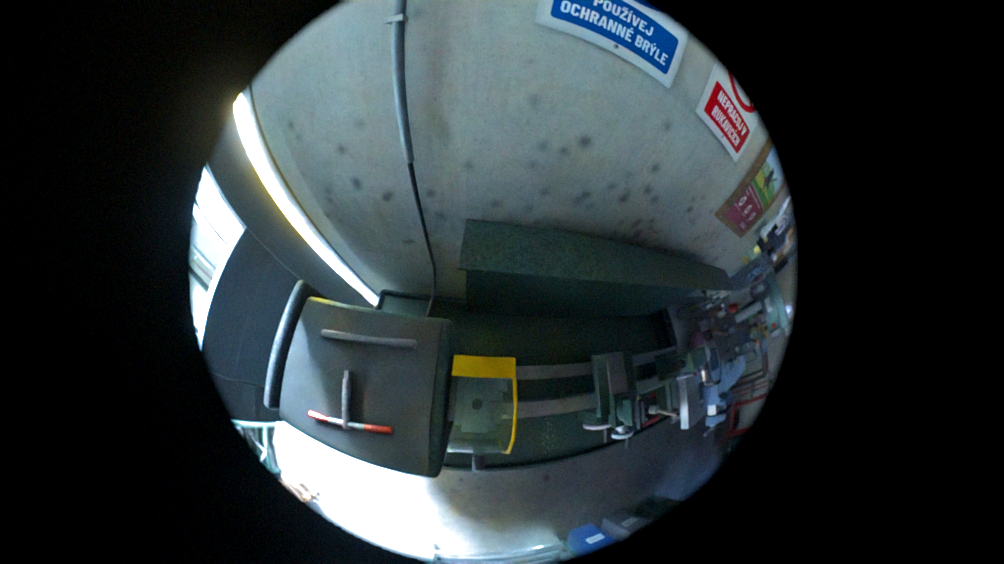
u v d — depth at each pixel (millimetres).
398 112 169
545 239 264
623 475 706
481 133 223
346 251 477
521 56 133
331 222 367
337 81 125
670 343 611
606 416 368
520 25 99
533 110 192
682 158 198
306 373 168
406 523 385
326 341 204
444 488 662
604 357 451
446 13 82
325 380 173
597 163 247
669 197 274
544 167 265
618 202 308
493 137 228
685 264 304
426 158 254
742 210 211
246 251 182
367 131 203
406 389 197
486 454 376
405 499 541
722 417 224
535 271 228
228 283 131
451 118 203
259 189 192
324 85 121
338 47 81
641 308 619
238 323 148
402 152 242
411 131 215
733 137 105
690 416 361
